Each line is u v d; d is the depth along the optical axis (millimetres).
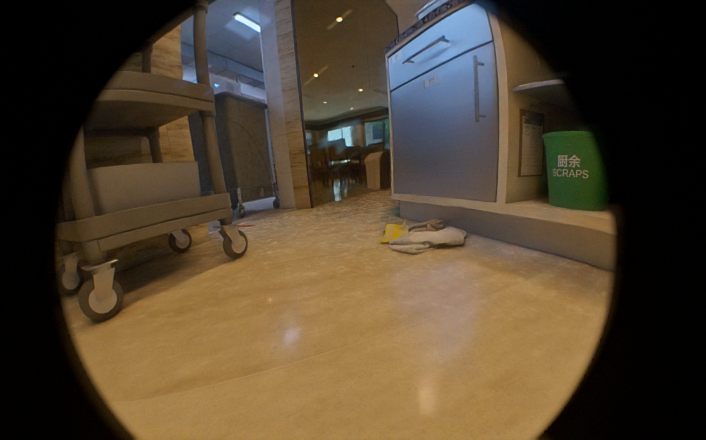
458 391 261
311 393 281
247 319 451
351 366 319
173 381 304
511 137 650
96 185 462
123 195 520
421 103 940
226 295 557
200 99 631
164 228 571
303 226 1273
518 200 721
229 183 1737
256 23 3196
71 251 592
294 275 640
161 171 599
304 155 1888
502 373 275
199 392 287
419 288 513
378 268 638
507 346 318
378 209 1621
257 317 456
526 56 610
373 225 1153
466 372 286
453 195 888
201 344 384
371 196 2514
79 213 409
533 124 669
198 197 655
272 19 1651
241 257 835
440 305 442
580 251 545
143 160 847
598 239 494
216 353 361
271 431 234
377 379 294
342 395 275
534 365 276
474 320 387
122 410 246
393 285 537
